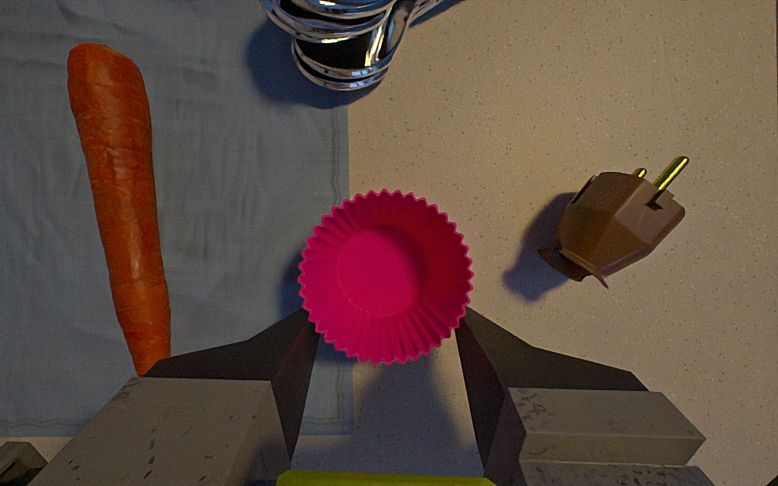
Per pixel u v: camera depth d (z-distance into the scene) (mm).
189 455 57
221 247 144
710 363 140
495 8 142
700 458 140
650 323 140
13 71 146
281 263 143
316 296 117
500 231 142
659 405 66
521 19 141
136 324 124
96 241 145
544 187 141
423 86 142
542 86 141
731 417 140
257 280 143
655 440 60
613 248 110
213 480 53
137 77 129
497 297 142
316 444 144
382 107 143
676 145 140
